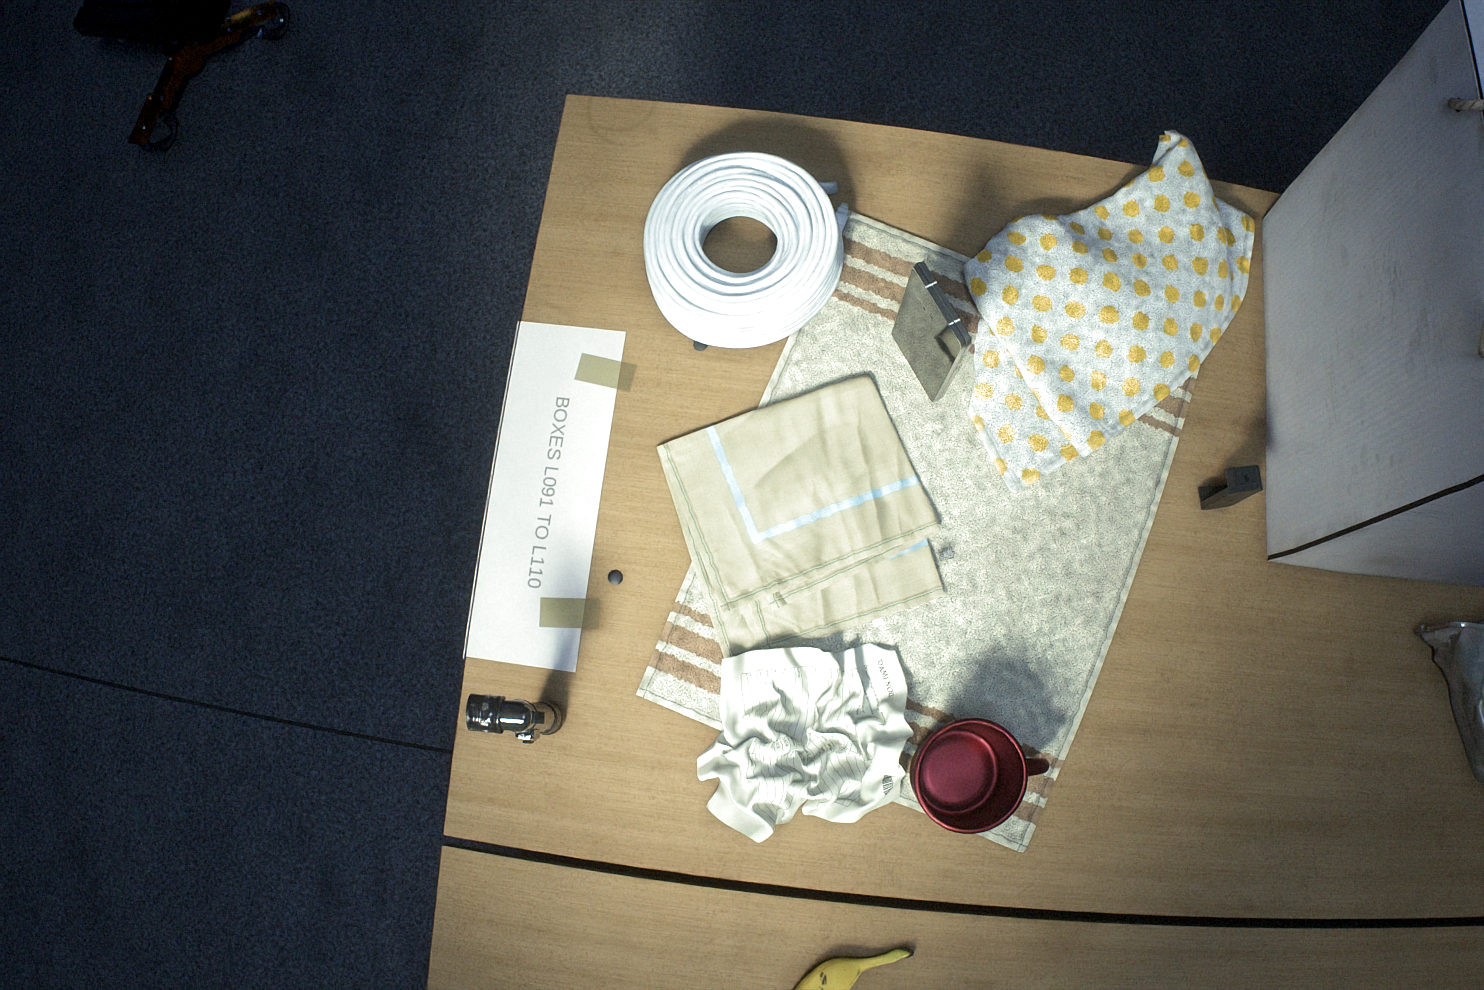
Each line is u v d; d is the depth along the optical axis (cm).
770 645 99.4
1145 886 95.4
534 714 85.8
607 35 190.6
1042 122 186.2
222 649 172.9
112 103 191.6
